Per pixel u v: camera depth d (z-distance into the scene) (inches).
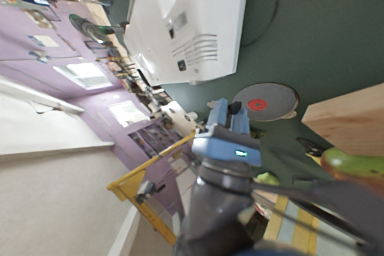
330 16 4.14
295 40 5.20
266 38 5.91
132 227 73.22
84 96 166.52
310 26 4.62
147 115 194.20
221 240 2.56
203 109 17.35
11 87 83.80
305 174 10.87
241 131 5.43
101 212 73.68
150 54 8.73
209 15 4.09
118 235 69.90
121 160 151.86
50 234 47.76
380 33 3.69
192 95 16.78
